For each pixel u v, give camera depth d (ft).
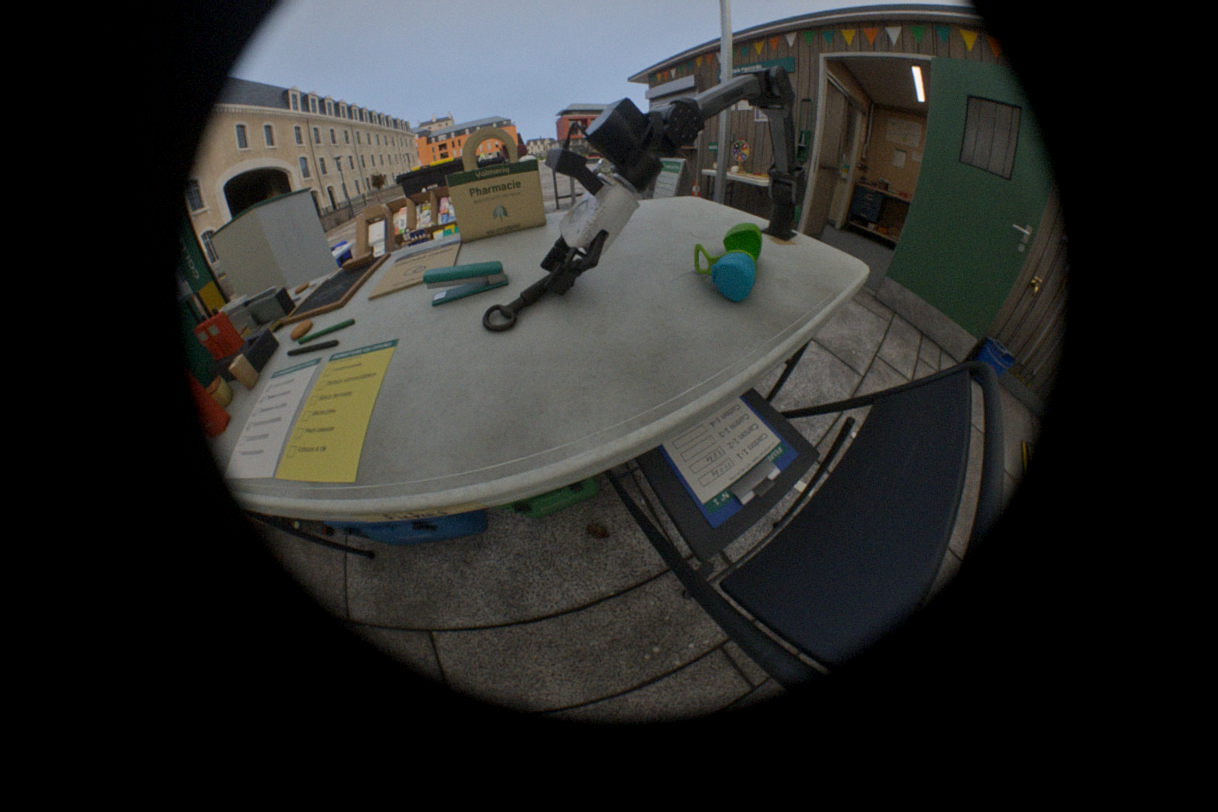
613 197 0.937
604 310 1.046
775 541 0.436
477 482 0.419
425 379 0.676
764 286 1.178
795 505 1.260
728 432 1.337
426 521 0.983
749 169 8.057
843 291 1.100
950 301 2.590
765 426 1.328
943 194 2.436
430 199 8.743
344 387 0.553
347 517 0.228
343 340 0.774
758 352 0.793
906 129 6.090
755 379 0.760
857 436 0.679
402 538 0.980
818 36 3.603
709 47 6.858
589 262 0.931
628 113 0.836
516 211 1.982
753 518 0.841
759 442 1.237
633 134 0.877
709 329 0.919
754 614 0.205
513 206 1.949
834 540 0.300
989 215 1.430
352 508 0.237
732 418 1.423
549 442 0.543
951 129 1.735
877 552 0.169
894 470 0.362
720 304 1.058
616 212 0.962
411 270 1.408
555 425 0.588
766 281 1.222
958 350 2.306
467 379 0.702
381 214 6.998
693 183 11.195
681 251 1.573
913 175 6.672
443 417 0.563
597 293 1.162
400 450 0.435
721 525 0.845
